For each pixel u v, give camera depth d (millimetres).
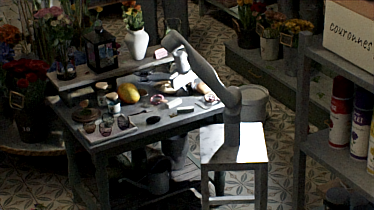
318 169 4621
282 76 5345
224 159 3601
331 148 2193
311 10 5331
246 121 5040
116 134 3643
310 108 5090
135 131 3704
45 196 4462
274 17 5440
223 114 3652
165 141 4236
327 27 2006
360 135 2079
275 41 5501
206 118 3975
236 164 3579
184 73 3959
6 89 4549
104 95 3916
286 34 5154
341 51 1976
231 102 3553
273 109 5342
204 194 3675
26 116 4341
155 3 5948
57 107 3964
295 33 5095
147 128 3727
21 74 4370
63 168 4732
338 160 2133
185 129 3930
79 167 4736
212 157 3621
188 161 4450
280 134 5020
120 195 4159
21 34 5126
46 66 4332
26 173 4696
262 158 3598
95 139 3632
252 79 5718
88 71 3965
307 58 2082
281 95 5389
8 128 4638
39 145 4438
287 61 5280
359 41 1893
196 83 4168
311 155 2188
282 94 5372
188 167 4392
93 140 3624
